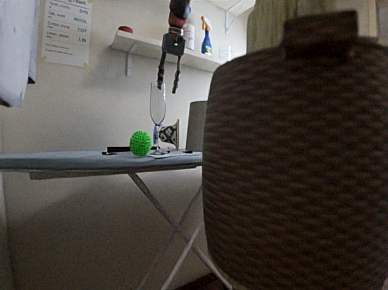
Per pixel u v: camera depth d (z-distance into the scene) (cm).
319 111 22.8
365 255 22.2
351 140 21.6
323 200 22.7
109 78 96.4
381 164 21.2
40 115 80.3
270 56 26.3
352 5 169.0
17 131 75.5
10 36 29.4
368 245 22.0
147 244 112.9
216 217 33.1
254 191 27.0
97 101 93.9
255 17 37.1
